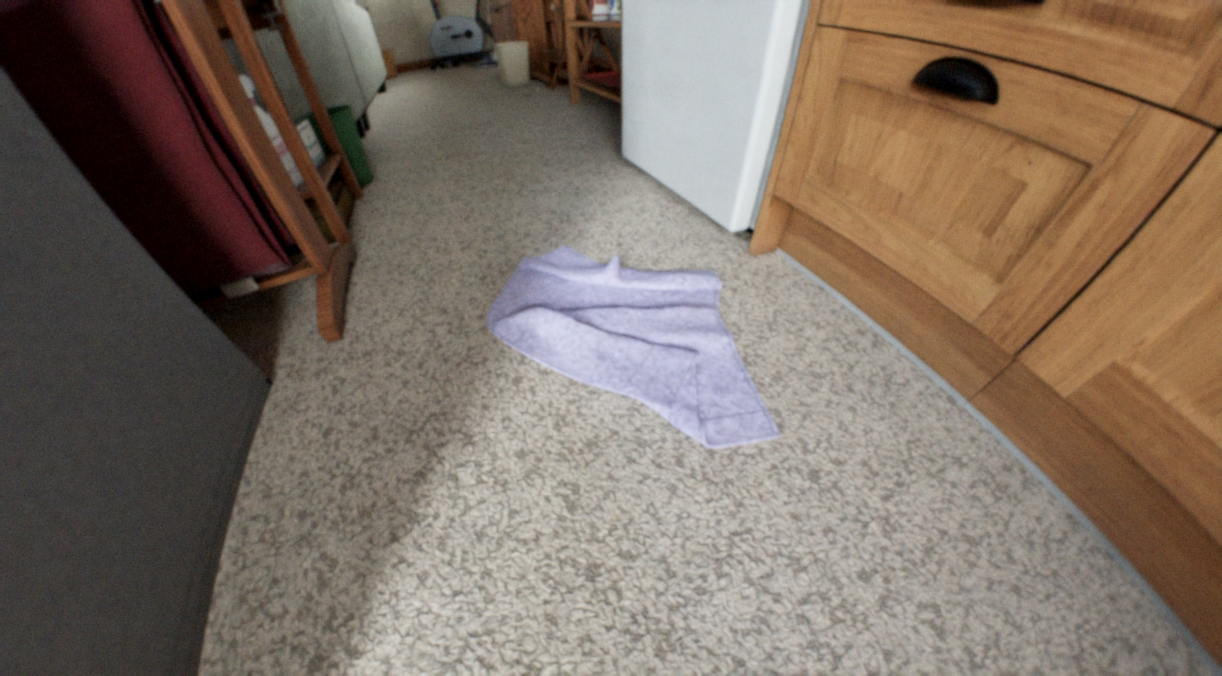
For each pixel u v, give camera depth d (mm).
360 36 1835
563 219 909
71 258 266
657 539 392
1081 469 336
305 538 394
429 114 1930
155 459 325
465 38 3681
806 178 569
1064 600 286
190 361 408
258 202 586
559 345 592
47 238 242
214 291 632
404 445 485
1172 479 218
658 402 499
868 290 593
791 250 736
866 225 498
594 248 807
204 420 410
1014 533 348
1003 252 341
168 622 275
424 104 2179
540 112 1755
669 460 458
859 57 407
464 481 448
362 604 346
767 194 665
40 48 273
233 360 488
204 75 382
